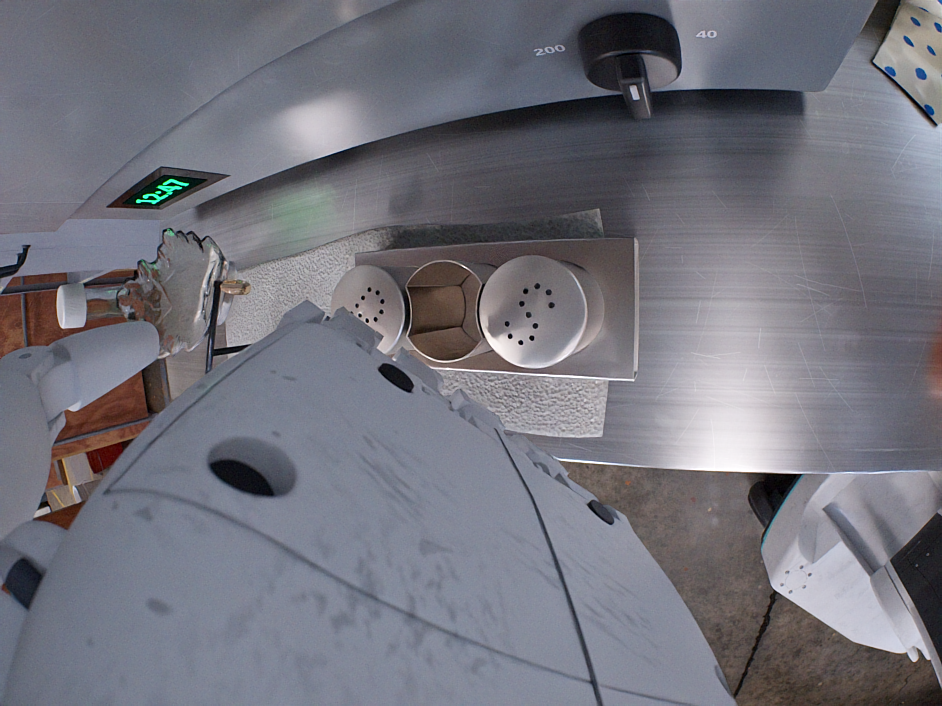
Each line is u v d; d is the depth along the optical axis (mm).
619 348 193
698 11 101
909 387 147
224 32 91
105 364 69
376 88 166
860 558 589
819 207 160
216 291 224
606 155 202
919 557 361
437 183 243
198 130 175
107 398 1977
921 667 680
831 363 167
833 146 150
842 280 160
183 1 71
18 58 57
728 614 1027
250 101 158
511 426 243
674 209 192
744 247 180
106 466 2535
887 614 360
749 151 171
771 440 185
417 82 164
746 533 991
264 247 313
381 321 197
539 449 125
